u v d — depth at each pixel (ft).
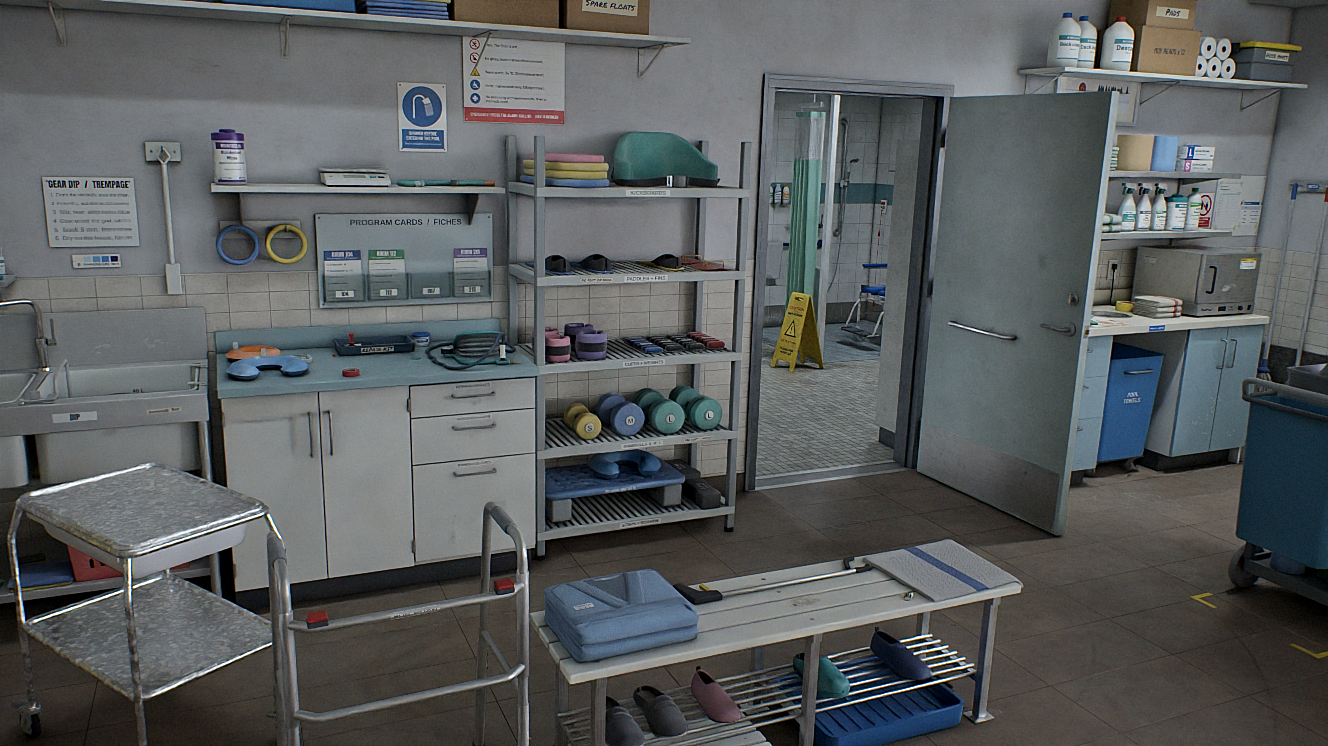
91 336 12.576
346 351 13.266
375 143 13.511
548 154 13.321
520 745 8.186
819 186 26.731
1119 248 19.594
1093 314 18.400
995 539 15.373
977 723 10.439
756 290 16.385
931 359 17.792
